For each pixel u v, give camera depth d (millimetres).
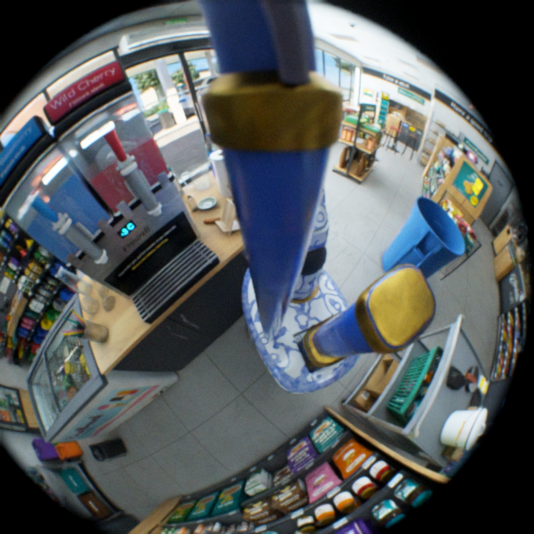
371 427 742
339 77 2088
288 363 468
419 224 815
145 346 679
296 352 478
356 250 1584
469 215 716
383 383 754
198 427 1081
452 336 363
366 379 938
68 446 702
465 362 277
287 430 990
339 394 1048
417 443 215
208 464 899
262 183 62
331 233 1722
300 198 68
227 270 773
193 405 1178
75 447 790
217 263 653
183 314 745
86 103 121
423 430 237
